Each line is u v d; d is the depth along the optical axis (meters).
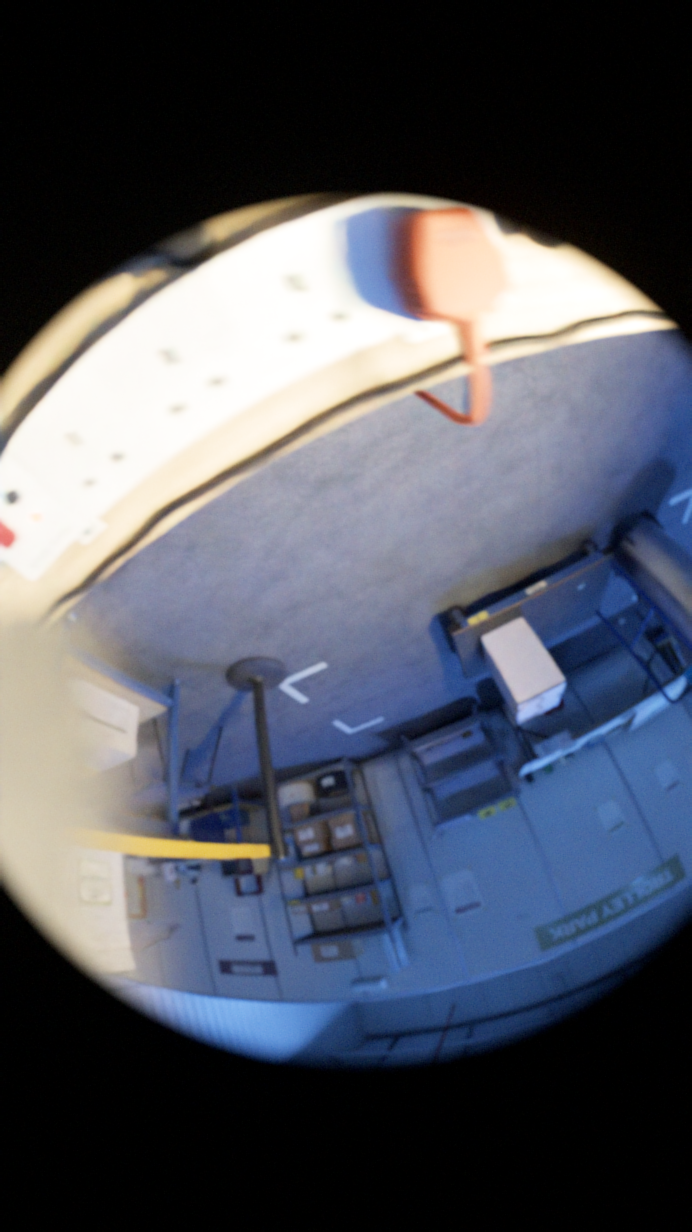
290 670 1.829
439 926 2.395
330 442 0.947
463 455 1.081
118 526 0.185
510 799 2.415
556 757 2.591
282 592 1.377
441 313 0.098
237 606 1.369
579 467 1.212
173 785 1.282
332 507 1.131
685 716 2.425
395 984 2.178
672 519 1.643
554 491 1.294
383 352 0.151
